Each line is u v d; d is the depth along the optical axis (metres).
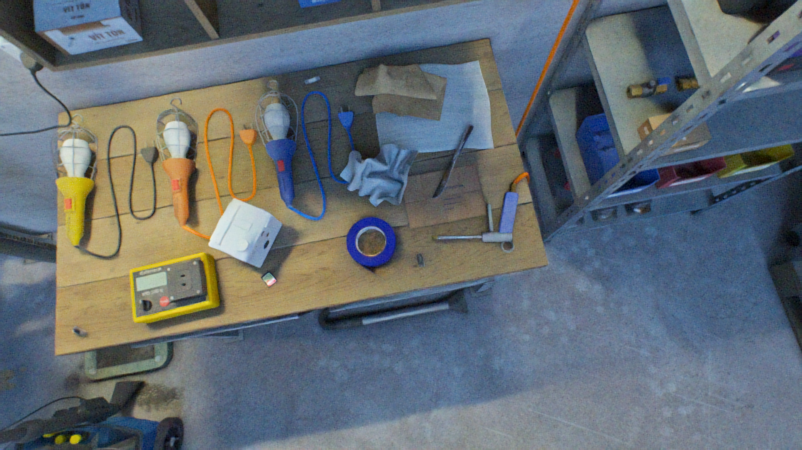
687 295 1.842
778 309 1.820
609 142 1.478
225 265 1.056
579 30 1.192
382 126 1.133
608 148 1.459
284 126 1.069
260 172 1.111
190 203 1.096
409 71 1.137
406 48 1.175
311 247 1.062
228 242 0.961
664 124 0.907
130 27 0.646
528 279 1.875
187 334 1.097
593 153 1.373
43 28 0.621
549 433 1.727
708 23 0.785
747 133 1.095
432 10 1.054
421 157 1.111
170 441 1.662
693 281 1.855
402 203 1.083
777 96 1.117
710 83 0.761
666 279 1.860
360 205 1.084
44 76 1.036
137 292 0.993
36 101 1.115
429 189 1.085
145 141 1.140
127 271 1.058
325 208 1.082
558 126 1.500
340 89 1.162
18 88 1.060
